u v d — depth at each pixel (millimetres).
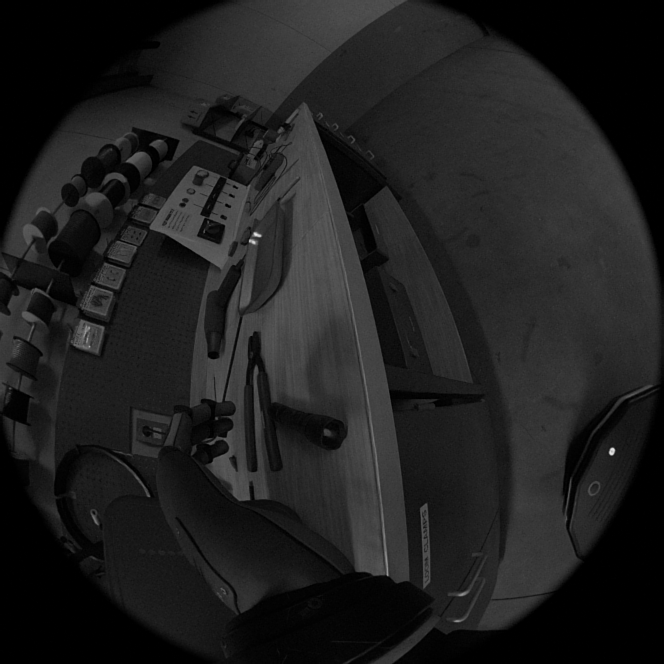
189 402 681
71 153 373
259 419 374
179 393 667
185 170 1028
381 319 877
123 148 600
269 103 1904
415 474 243
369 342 259
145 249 730
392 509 176
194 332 797
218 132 1484
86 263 509
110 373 497
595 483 188
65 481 211
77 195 393
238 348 523
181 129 1147
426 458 273
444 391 451
